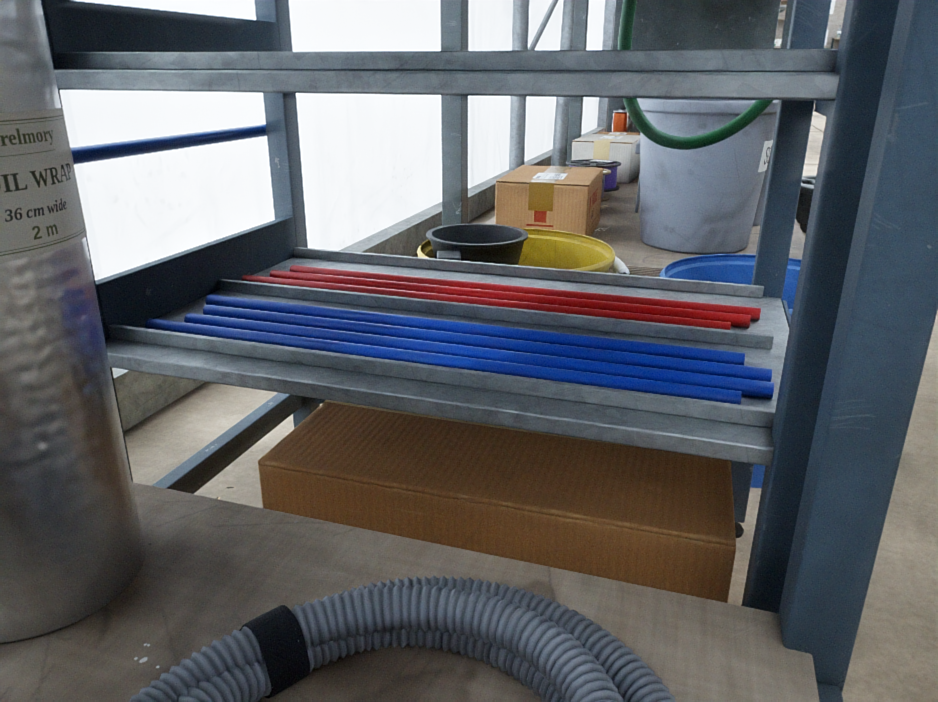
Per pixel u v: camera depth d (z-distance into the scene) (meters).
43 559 0.414
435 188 2.415
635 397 0.501
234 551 0.503
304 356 0.576
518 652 0.368
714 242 1.332
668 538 0.543
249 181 1.428
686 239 1.339
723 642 0.425
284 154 0.873
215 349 0.602
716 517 0.557
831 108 0.389
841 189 0.389
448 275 0.831
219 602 0.455
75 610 0.435
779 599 0.484
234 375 0.569
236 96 1.356
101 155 0.647
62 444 0.406
